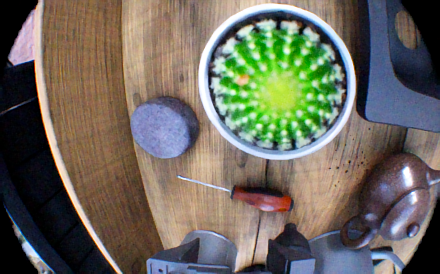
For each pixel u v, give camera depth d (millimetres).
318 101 79
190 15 183
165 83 220
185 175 264
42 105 127
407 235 109
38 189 268
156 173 277
